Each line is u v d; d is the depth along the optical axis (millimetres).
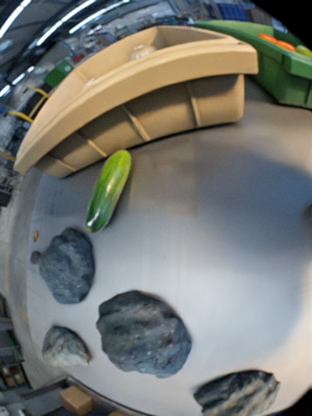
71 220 202
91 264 156
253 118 93
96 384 112
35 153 139
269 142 82
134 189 156
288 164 69
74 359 117
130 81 69
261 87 80
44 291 208
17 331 2094
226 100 77
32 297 230
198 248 109
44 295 206
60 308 178
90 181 200
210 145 119
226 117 95
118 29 3472
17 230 2647
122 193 163
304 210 57
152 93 88
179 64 51
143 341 83
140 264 133
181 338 84
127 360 71
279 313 52
